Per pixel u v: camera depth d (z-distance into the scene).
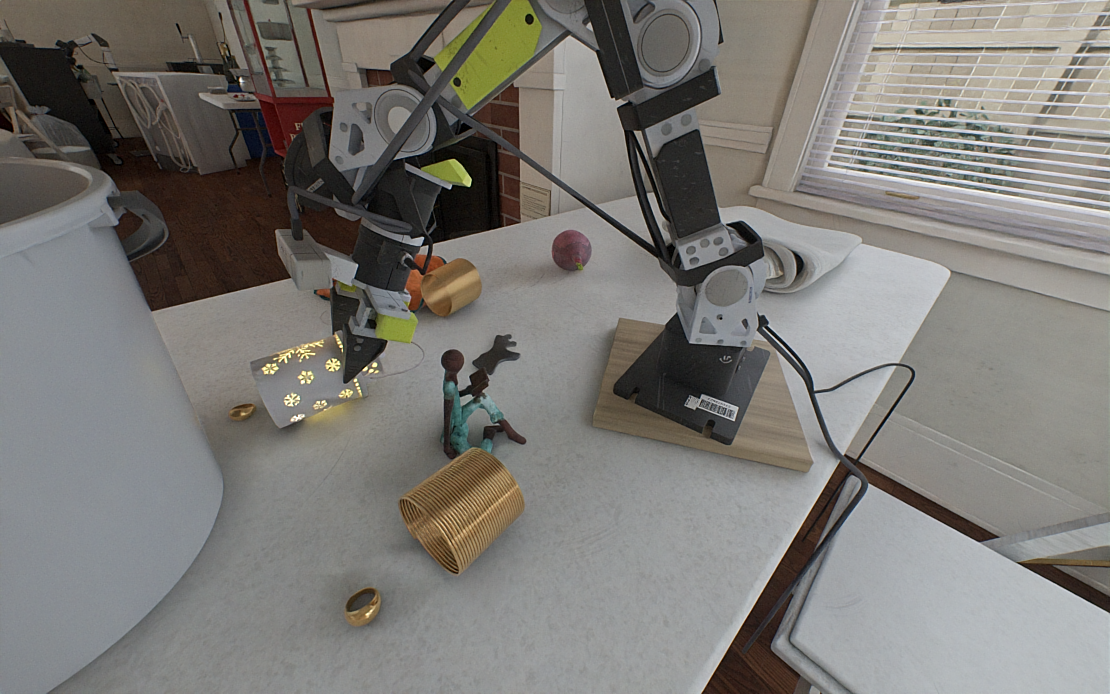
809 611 0.547
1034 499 1.049
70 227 0.185
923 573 0.596
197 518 0.287
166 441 0.256
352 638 0.255
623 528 0.324
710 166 1.365
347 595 0.276
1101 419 0.923
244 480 0.347
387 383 0.460
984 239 0.922
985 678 0.493
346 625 0.261
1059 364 0.940
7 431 0.175
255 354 0.495
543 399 0.447
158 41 5.669
